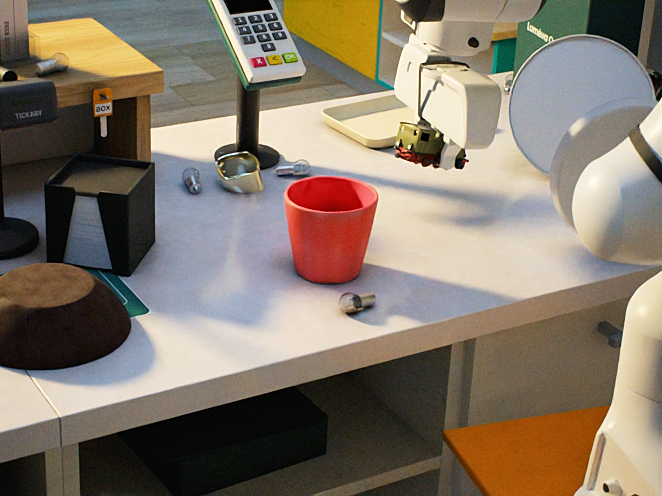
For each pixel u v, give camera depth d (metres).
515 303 1.650
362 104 2.165
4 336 1.472
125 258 1.650
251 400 1.749
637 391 1.436
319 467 1.732
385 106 2.186
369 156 2.021
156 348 1.517
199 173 1.940
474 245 1.777
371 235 1.790
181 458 1.635
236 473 1.686
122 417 1.430
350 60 4.906
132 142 1.864
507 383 1.749
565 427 1.636
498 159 2.033
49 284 1.524
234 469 1.682
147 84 1.803
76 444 1.482
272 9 1.918
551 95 1.959
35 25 1.947
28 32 1.799
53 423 1.391
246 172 1.927
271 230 1.790
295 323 1.579
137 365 1.484
